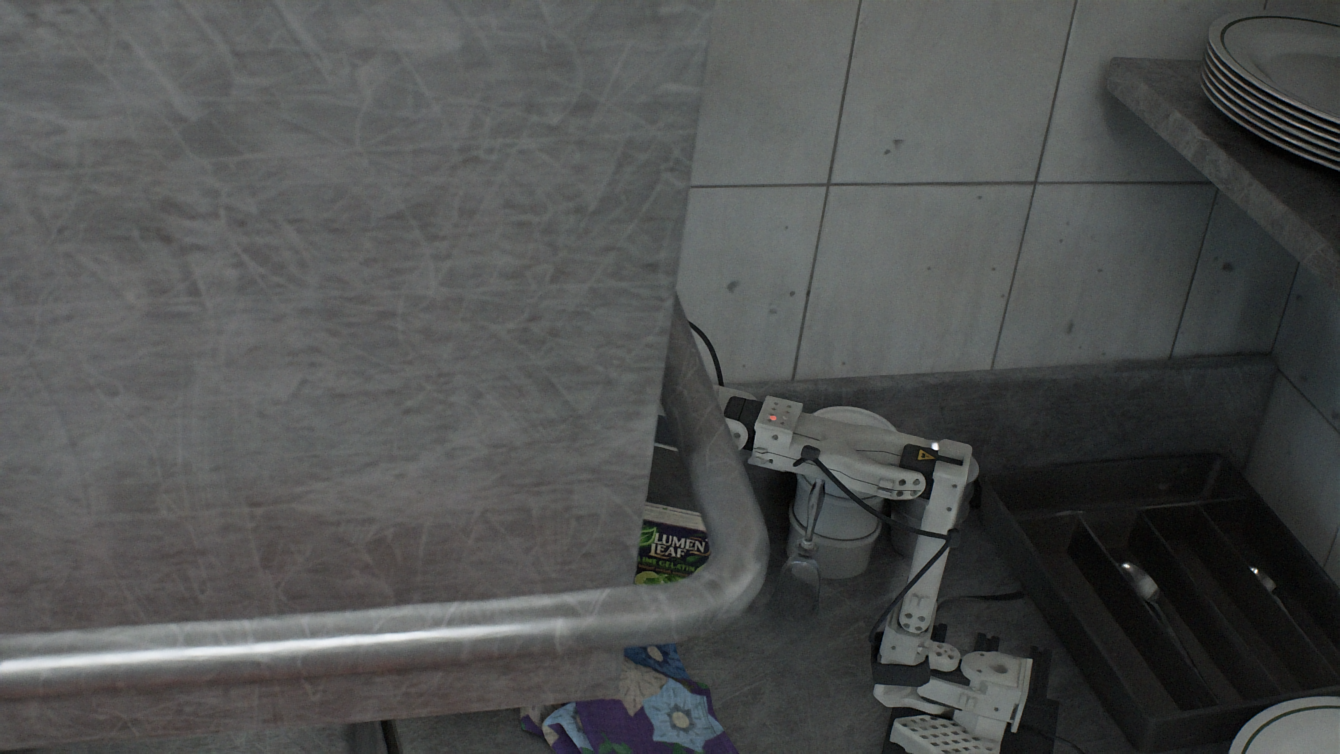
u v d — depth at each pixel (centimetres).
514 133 67.3
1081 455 180.0
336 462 72.8
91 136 62.5
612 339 73.4
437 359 71.6
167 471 70.8
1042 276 170.1
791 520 167.2
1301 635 160.6
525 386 73.5
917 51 153.2
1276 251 176.9
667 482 166.9
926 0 150.8
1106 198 167.3
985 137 159.9
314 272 68.0
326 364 70.3
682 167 70.1
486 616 71.0
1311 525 178.9
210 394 69.5
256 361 69.3
